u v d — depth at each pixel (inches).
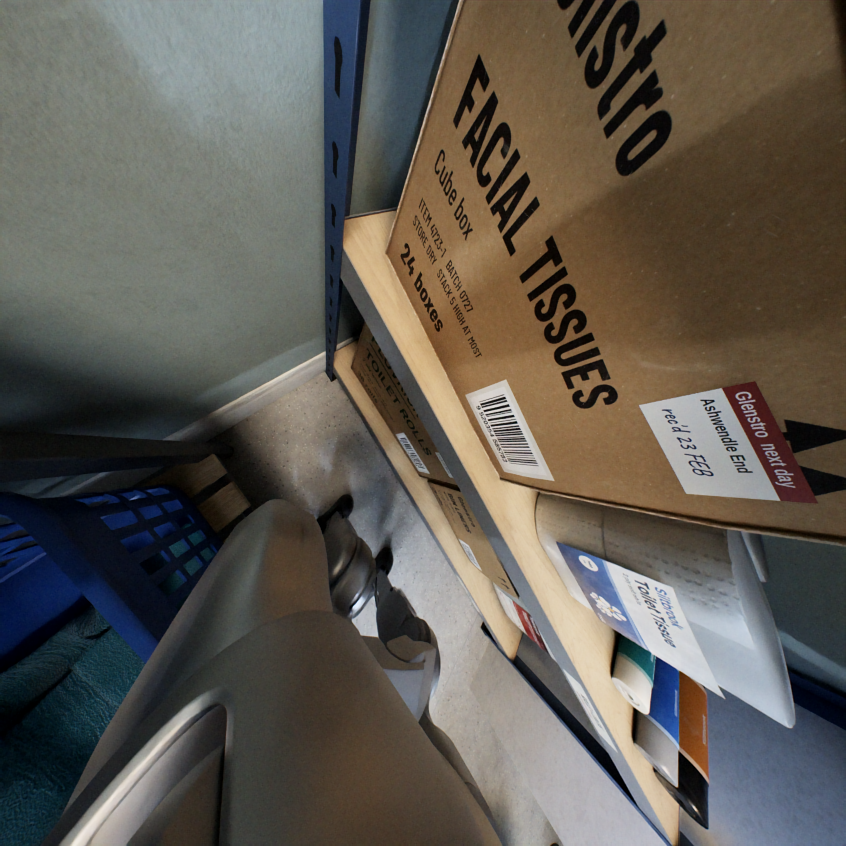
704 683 9.08
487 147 5.60
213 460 17.69
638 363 5.21
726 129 3.26
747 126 3.14
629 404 5.74
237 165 6.78
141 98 4.82
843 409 3.53
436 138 6.50
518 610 25.63
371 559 14.17
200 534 16.09
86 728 12.48
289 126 6.85
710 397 4.55
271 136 6.76
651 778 15.26
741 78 3.03
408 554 29.96
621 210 4.35
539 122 4.67
